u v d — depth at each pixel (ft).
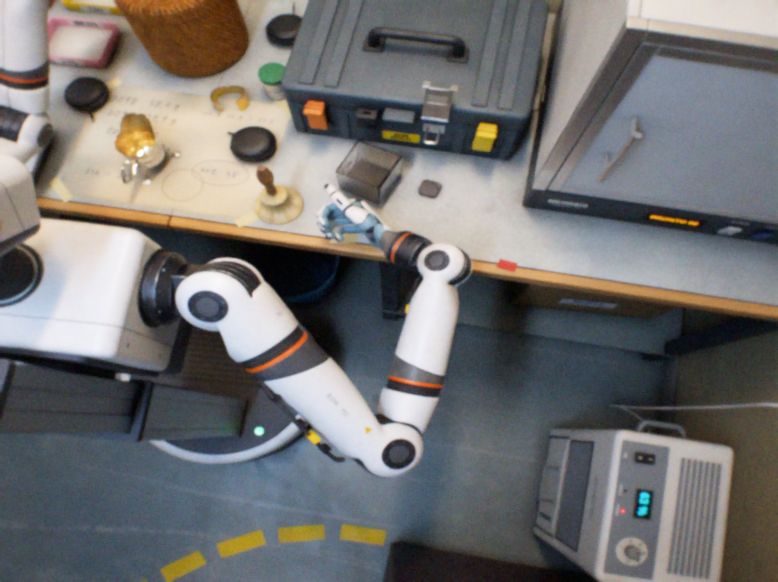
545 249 3.366
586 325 5.649
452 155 3.544
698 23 1.846
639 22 1.852
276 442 5.151
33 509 5.861
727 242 3.347
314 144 3.590
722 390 4.911
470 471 5.847
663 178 2.820
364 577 5.609
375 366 6.158
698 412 5.228
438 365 2.776
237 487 5.869
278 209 3.359
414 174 3.516
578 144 2.633
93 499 5.873
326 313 6.326
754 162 2.526
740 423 4.533
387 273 4.336
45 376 2.278
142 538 5.760
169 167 3.577
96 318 2.239
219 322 2.417
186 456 5.139
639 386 6.022
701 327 5.539
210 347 5.398
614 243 3.364
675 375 5.800
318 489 5.842
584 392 6.022
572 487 4.721
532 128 3.579
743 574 4.026
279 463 5.921
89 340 2.218
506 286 5.776
